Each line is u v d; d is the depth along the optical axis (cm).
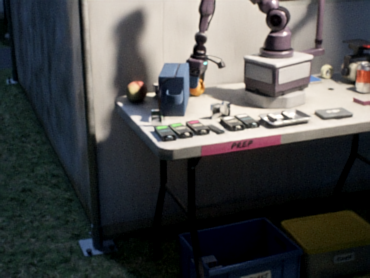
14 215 323.8
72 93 311.4
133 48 270.0
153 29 270.4
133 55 271.1
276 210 325.4
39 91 428.1
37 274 272.9
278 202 322.4
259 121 227.9
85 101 268.4
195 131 215.8
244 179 310.7
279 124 220.8
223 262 274.7
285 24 237.3
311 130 220.7
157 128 217.1
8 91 530.9
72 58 299.0
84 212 325.8
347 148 325.8
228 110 230.3
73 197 342.3
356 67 266.1
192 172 226.2
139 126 225.0
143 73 275.3
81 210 328.0
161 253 287.7
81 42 259.9
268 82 237.7
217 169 303.7
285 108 240.6
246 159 307.4
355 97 253.3
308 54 249.8
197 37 247.7
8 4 535.3
